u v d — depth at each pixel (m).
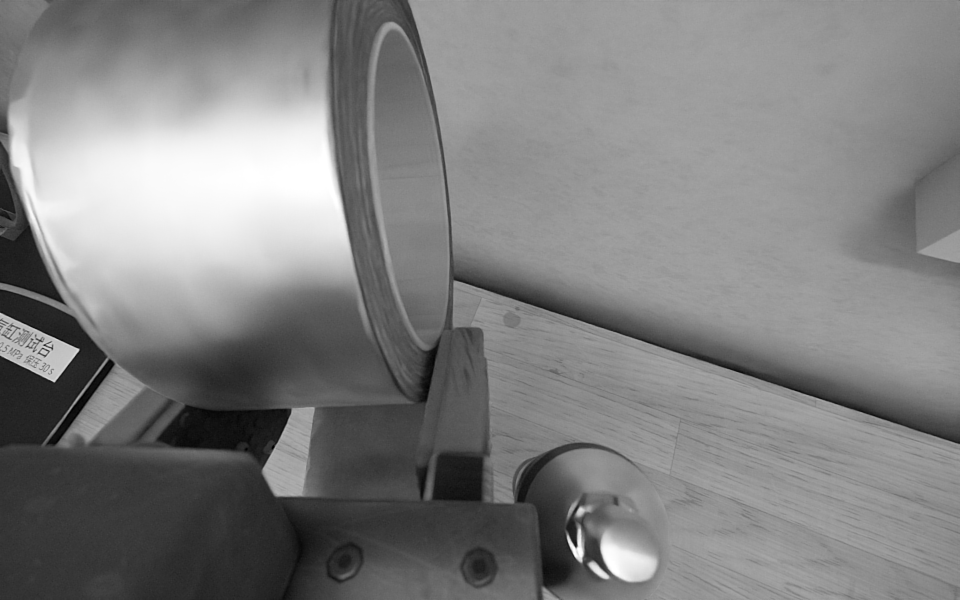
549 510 0.080
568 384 0.314
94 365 0.339
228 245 0.059
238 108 0.056
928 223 0.139
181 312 0.064
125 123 0.057
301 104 0.055
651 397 0.305
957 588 0.248
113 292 0.063
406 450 0.131
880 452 0.280
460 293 0.352
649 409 0.302
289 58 0.056
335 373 0.073
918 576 0.251
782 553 0.261
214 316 0.064
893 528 0.262
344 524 0.057
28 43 0.061
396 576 0.051
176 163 0.057
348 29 0.061
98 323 0.066
